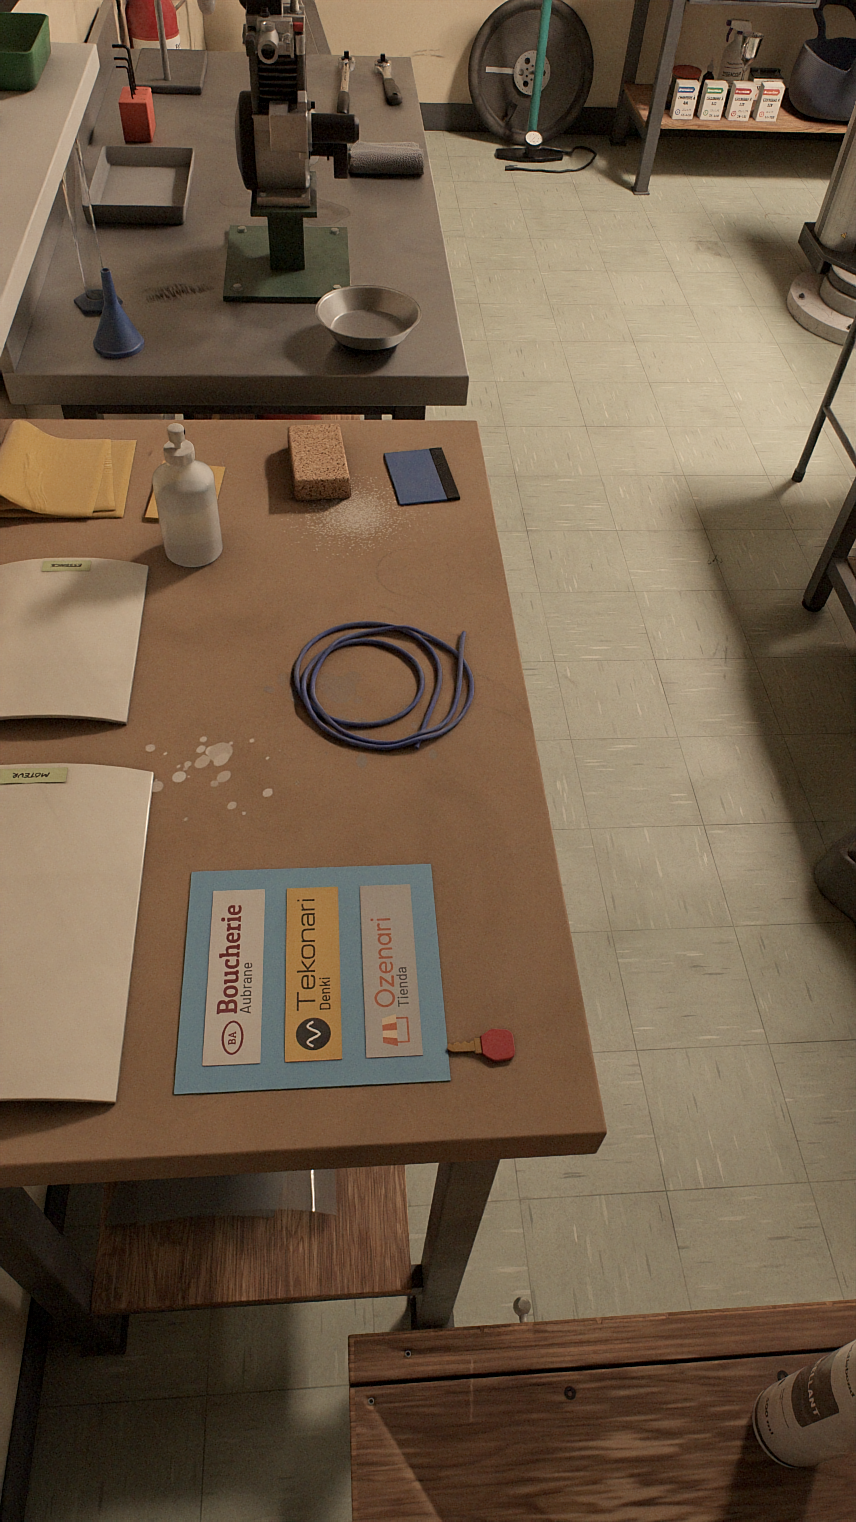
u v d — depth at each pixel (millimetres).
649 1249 1547
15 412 1411
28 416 1472
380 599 1088
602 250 3588
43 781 891
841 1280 1533
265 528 1152
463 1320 1476
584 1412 713
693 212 3816
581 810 2057
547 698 2244
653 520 2653
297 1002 795
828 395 2591
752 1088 1713
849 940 1899
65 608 1032
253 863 874
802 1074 1732
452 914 852
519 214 3735
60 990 775
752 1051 1754
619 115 4091
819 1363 627
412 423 1294
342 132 1329
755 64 4079
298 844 889
